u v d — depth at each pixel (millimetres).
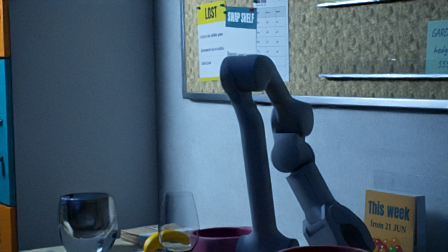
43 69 2707
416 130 1940
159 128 2898
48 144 2724
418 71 1900
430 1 1861
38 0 2691
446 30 1824
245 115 1690
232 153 2548
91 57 2783
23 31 2671
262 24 2359
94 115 2796
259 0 2365
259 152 1707
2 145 2697
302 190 1828
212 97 2574
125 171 2856
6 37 2648
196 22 2638
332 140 2177
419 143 1934
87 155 2789
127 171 2859
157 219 2920
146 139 2889
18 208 2684
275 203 2387
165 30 2832
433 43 1853
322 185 1831
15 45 2661
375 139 2050
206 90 2611
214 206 2643
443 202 1885
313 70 2194
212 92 2585
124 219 2860
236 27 2460
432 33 1856
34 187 2706
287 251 1621
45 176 2723
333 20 2122
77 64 2761
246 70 1653
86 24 2771
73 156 2766
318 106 2215
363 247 1820
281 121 1846
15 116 2669
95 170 2804
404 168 1976
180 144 2790
